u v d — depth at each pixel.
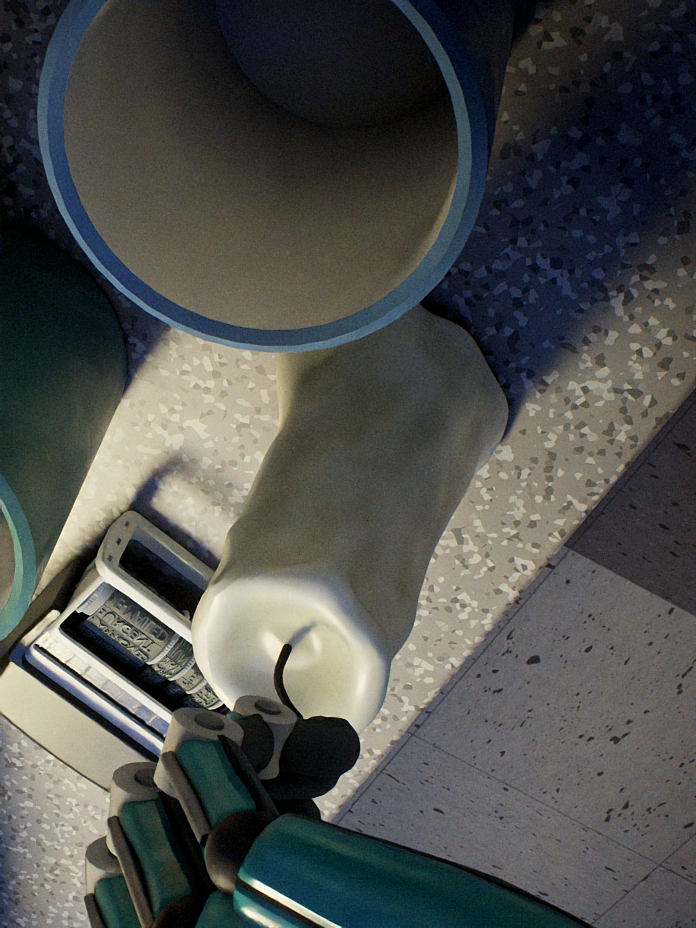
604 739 1.660
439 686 0.476
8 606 0.379
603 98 0.353
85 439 0.398
